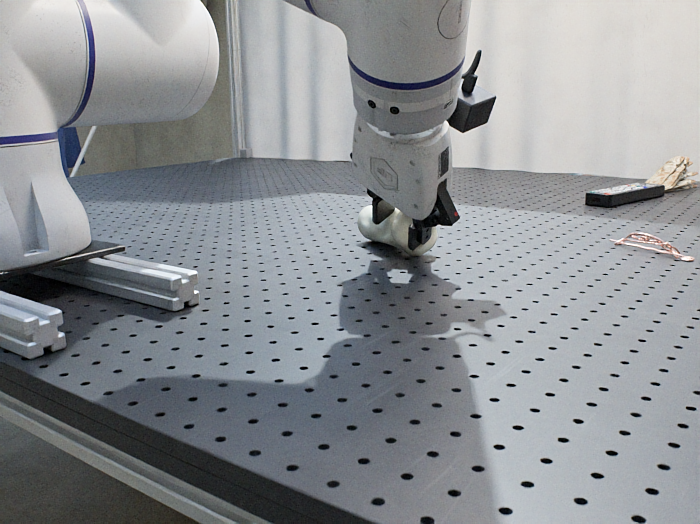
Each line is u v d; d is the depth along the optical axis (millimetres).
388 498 301
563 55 1465
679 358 451
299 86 1920
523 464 326
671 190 1228
